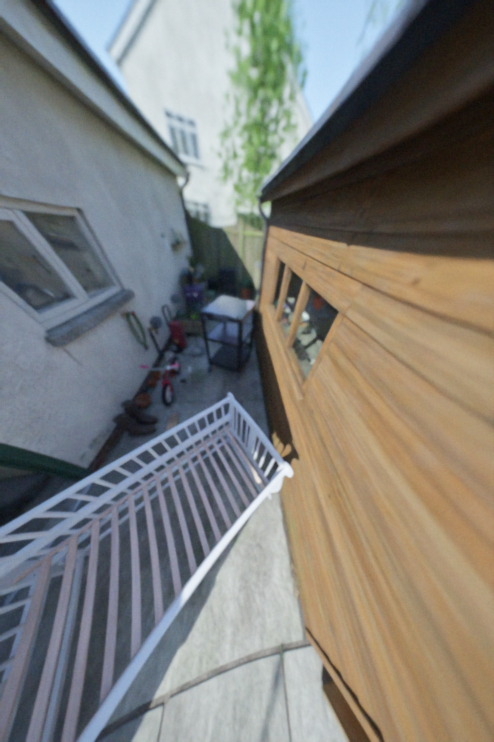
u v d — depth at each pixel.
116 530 1.024
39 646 1.087
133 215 2.128
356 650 0.694
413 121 0.362
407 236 0.446
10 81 1.252
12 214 1.133
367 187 0.585
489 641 0.367
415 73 0.377
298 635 1.112
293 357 1.261
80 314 1.408
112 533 1.016
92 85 1.563
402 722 0.565
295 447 1.172
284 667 1.060
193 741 0.966
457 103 0.310
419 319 0.406
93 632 1.094
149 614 1.116
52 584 1.192
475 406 0.326
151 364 2.376
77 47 1.489
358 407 0.576
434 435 0.380
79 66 1.482
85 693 1.017
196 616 1.114
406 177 0.470
